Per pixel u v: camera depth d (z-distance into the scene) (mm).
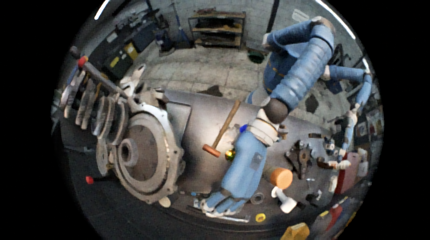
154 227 176
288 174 201
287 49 411
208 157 461
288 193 362
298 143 421
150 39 2475
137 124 188
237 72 1715
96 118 100
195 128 508
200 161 457
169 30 1829
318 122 1329
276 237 169
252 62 1799
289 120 492
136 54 2292
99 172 231
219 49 1985
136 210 216
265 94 954
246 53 1905
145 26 1822
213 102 546
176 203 384
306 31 143
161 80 1783
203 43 1853
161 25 1594
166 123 180
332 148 187
